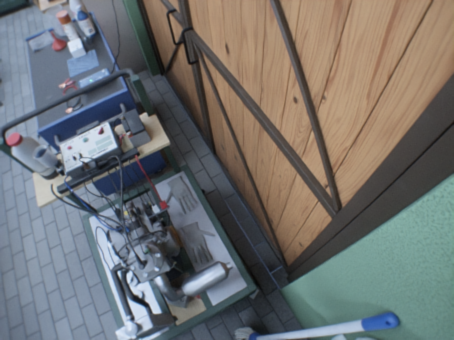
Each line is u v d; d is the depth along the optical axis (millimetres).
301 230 1116
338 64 484
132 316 846
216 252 1321
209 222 1398
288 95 709
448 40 287
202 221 1402
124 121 986
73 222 1911
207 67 1248
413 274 357
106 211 1447
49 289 1676
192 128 2281
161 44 2063
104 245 1354
